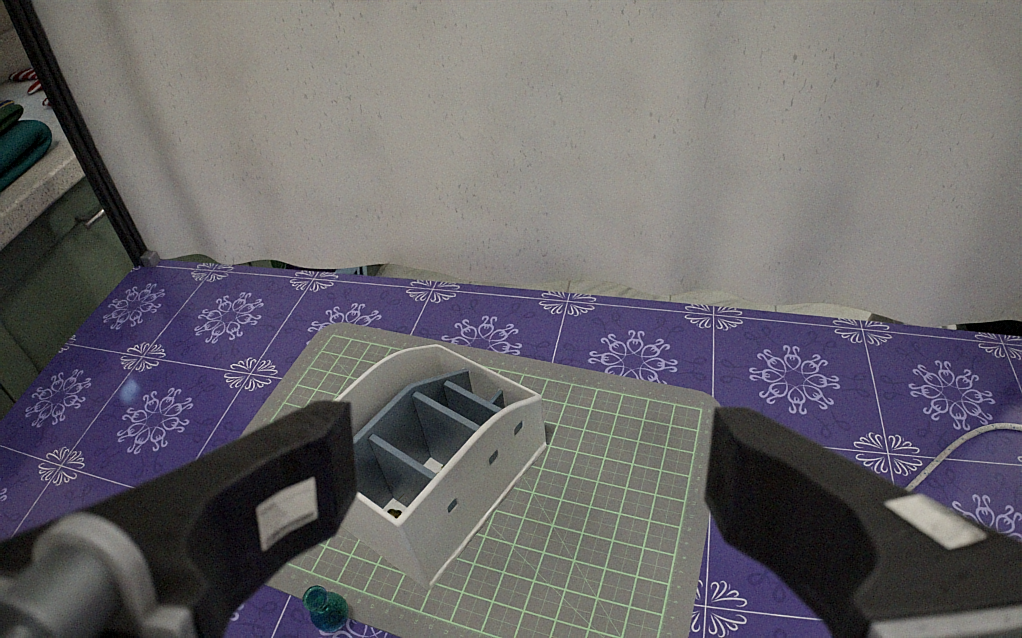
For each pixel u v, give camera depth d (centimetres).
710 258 67.2
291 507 12.5
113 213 76.8
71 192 79.9
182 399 64.3
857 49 47.7
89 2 59.4
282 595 47.9
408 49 56.9
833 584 10.5
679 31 50.0
